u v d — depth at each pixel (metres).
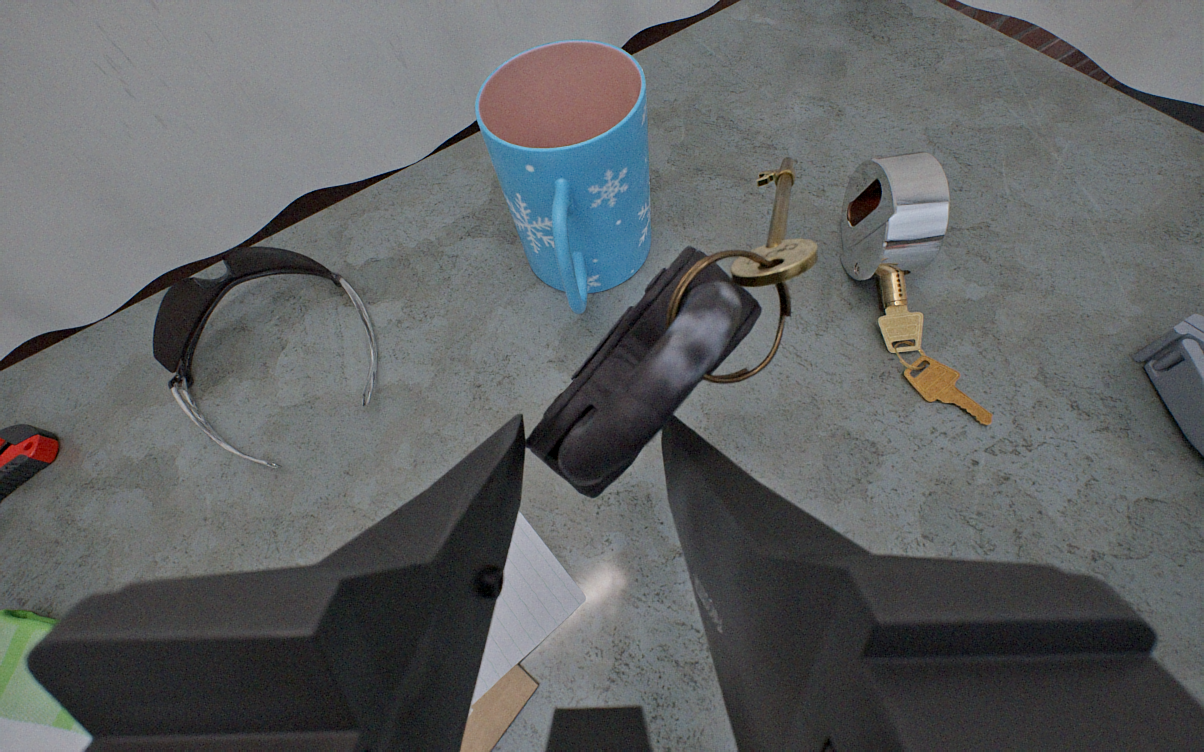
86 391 0.378
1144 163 0.353
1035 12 0.426
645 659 0.255
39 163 0.330
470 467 0.098
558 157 0.257
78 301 0.391
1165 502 0.258
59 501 0.338
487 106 0.291
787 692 0.067
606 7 0.445
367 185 0.591
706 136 0.418
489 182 0.425
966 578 0.050
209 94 0.360
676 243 0.372
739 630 0.082
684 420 0.310
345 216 0.428
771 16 0.480
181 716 0.052
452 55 0.414
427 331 0.364
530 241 0.330
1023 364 0.299
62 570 0.316
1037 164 0.364
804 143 0.401
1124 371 0.290
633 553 0.279
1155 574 0.245
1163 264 0.317
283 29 0.338
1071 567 0.250
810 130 0.407
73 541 0.324
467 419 0.328
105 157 0.339
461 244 0.398
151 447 0.348
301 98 0.377
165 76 0.338
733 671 0.086
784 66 0.446
